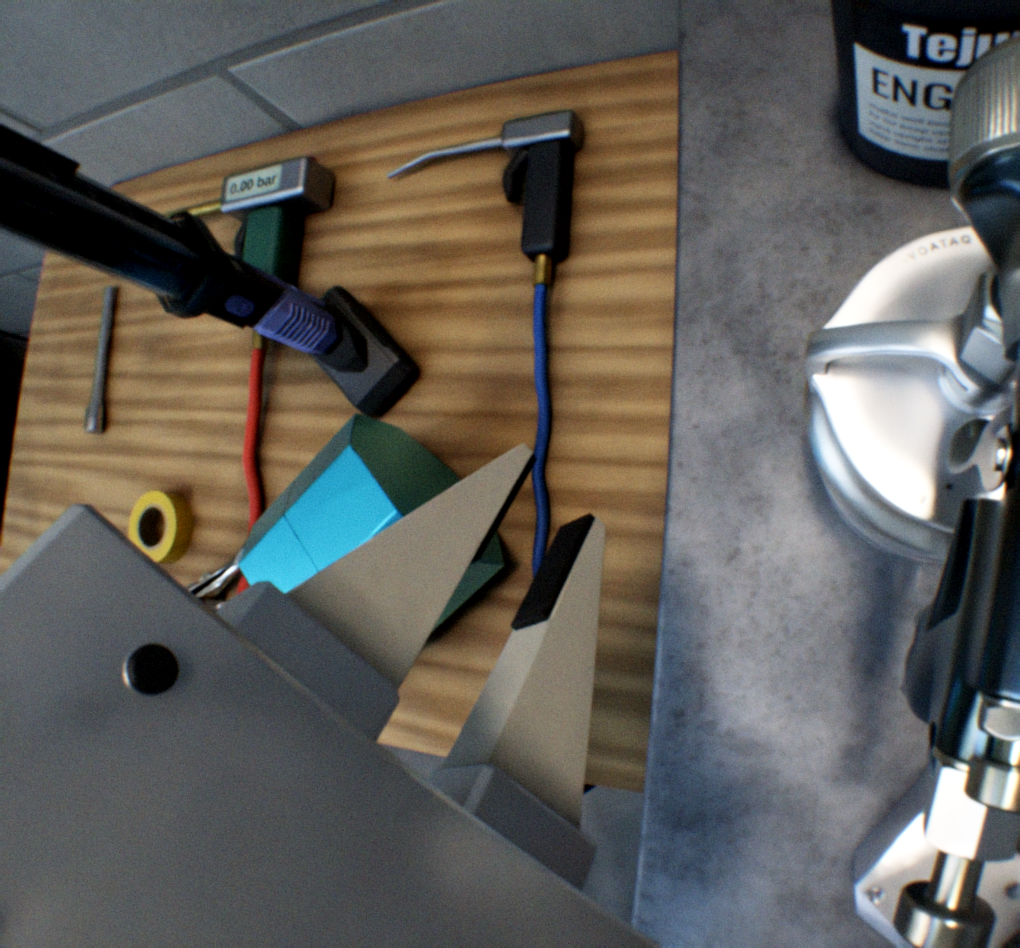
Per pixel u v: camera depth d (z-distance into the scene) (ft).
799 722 1.067
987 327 0.428
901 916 0.340
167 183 2.337
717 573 1.147
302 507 1.413
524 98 1.792
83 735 0.260
